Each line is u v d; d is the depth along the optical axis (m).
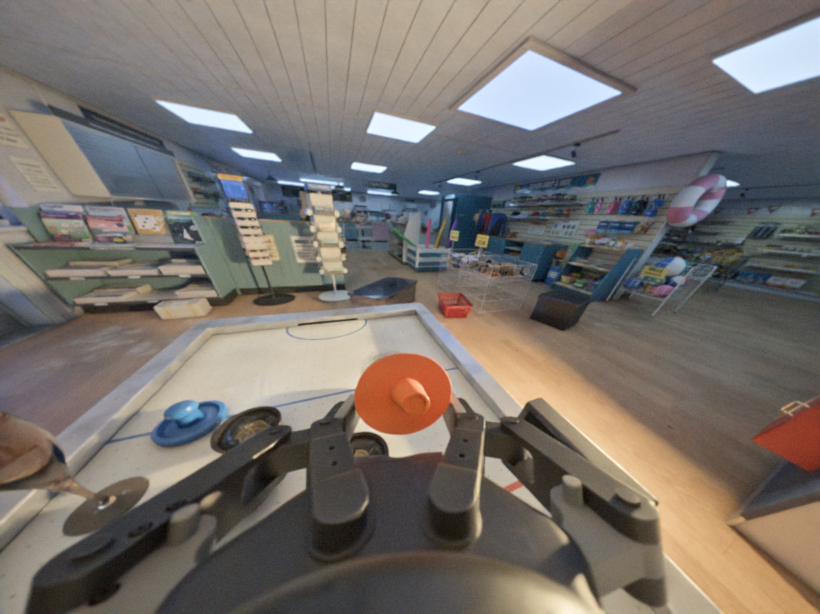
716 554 0.726
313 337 0.701
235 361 0.569
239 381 0.505
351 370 0.566
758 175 3.024
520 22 0.987
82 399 1.118
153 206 2.836
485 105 1.689
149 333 1.707
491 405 0.473
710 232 5.301
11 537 0.253
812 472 0.749
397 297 2.250
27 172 1.686
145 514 0.053
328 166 4.433
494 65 1.268
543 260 3.811
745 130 1.814
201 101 1.975
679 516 0.818
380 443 0.367
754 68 1.120
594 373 1.600
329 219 2.164
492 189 5.472
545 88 1.430
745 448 1.104
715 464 1.015
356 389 0.118
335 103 1.841
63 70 1.631
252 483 0.082
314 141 2.892
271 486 0.083
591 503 0.062
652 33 0.999
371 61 1.306
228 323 0.695
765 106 1.475
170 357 0.526
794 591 0.660
